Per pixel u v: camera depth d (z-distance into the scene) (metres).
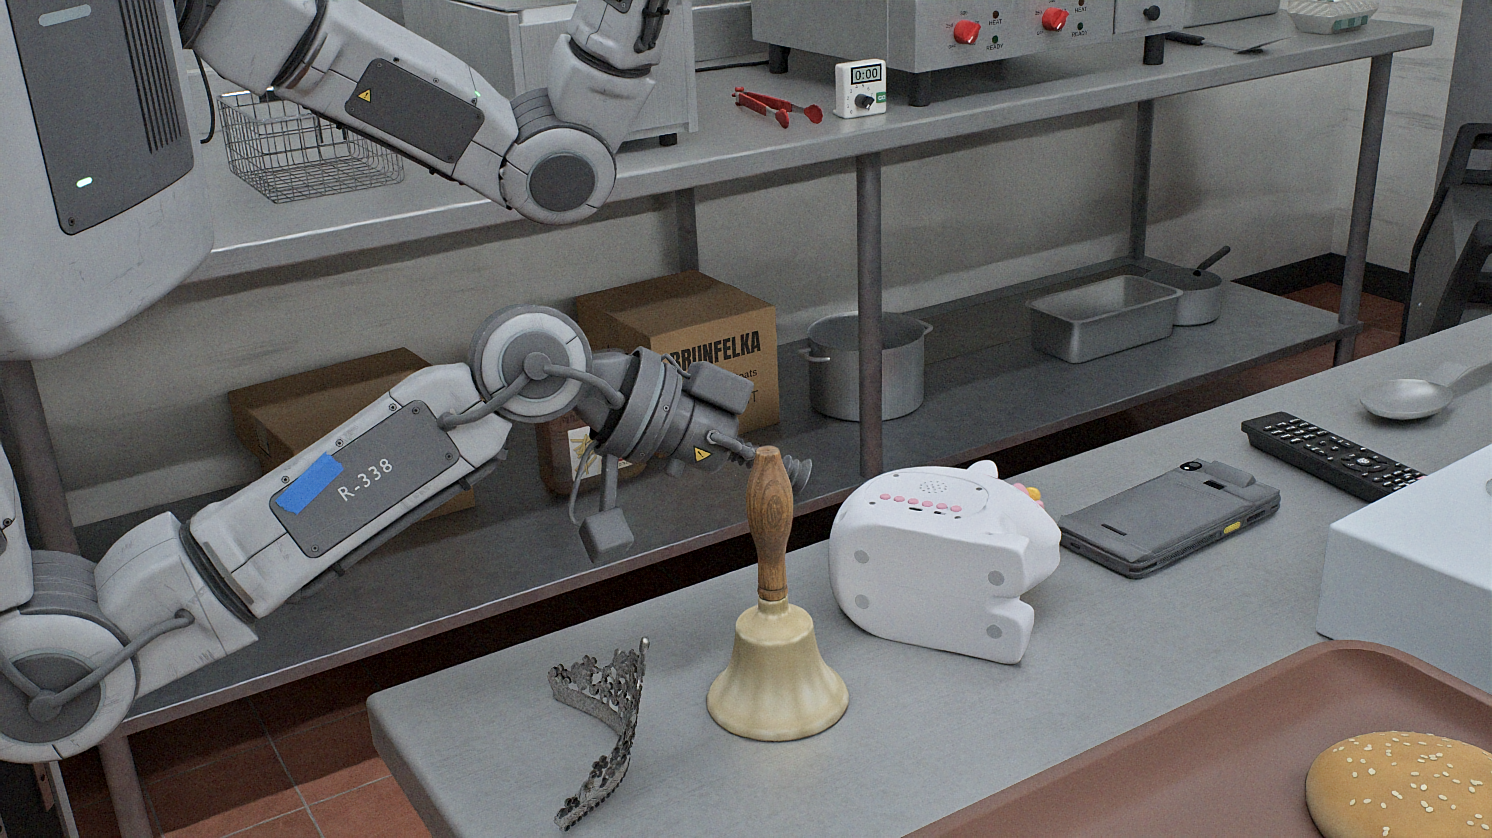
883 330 2.944
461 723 0.836
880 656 0.881
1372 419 1.168
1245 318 3.236
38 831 1.093
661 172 2.084
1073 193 3.607
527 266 2.884
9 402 1.776
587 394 0.833
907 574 0.872
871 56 2.430
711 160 2.122
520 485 2.606
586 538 0.841
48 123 0.774
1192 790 0.696
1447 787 0.640
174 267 0.903
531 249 2.877
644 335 2.607
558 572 2.304
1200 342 3.111
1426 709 0.739
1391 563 0.826
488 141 1.158
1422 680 0.745
